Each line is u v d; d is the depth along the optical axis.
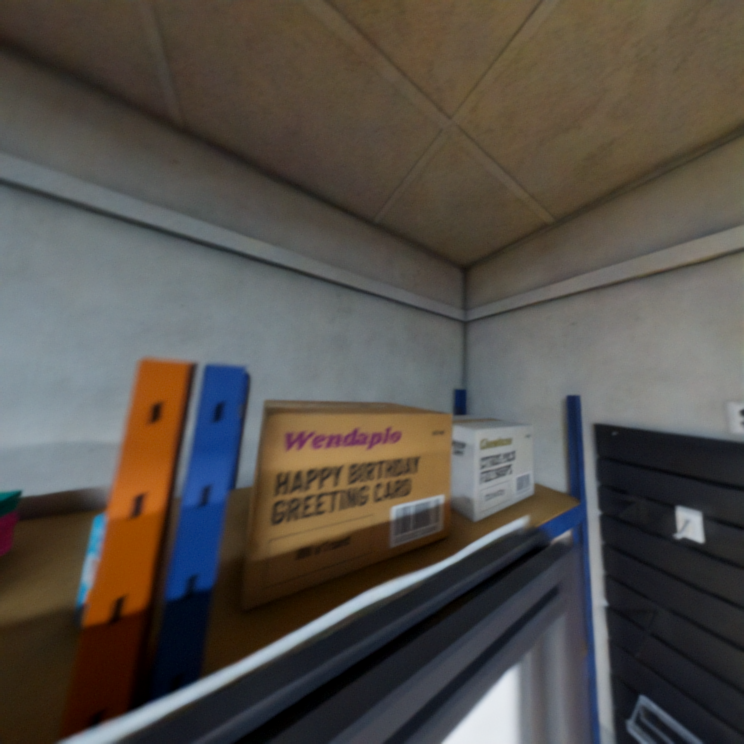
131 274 0.521
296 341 0.700
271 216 0.693
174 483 0.210
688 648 0.479
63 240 0.472
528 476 0.643
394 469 0.392
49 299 0.456
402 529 0.390
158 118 0.567
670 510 0.520
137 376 0.189
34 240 0.452
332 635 0.091
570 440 0.678
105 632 0.169
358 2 0.378
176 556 0.192
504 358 0.930
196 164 0.604
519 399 0.859
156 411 0.193
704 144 0.551
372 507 0.366
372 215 0.848
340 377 0.765
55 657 0.219
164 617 0.186
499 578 0.133
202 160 0.612
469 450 0.526
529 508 0.570
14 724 0.177
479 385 1.016
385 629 0.095
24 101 0.460
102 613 0.169
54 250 0.464
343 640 0.090
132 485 0.183
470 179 0.680
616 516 0.592
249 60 0.455
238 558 0.354
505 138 0.565
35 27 0.429
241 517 0.458
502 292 0.974
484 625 0.100
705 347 0.518
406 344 0.927
